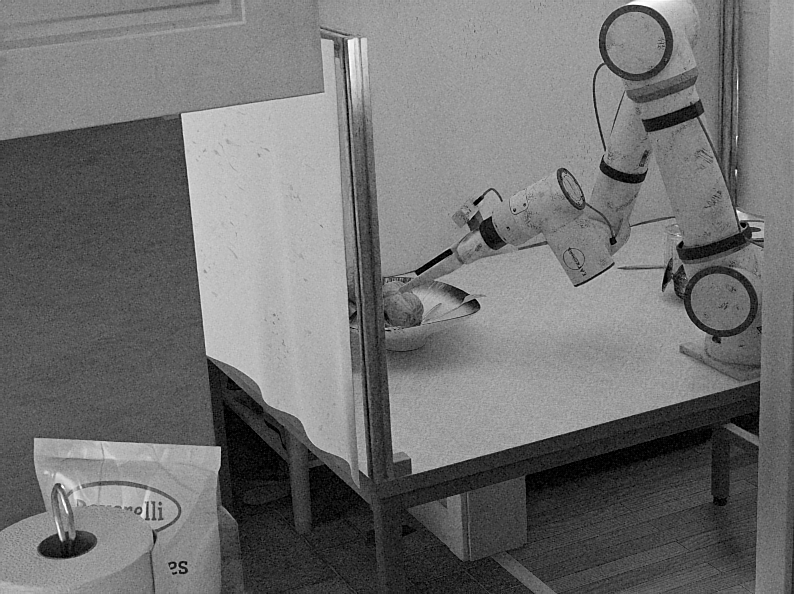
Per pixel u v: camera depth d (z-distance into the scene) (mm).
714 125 3371
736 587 3251
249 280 2447
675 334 2671
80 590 1010
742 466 3805
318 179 2103
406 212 3061
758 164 3310
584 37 3133
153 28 1004
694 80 2295
